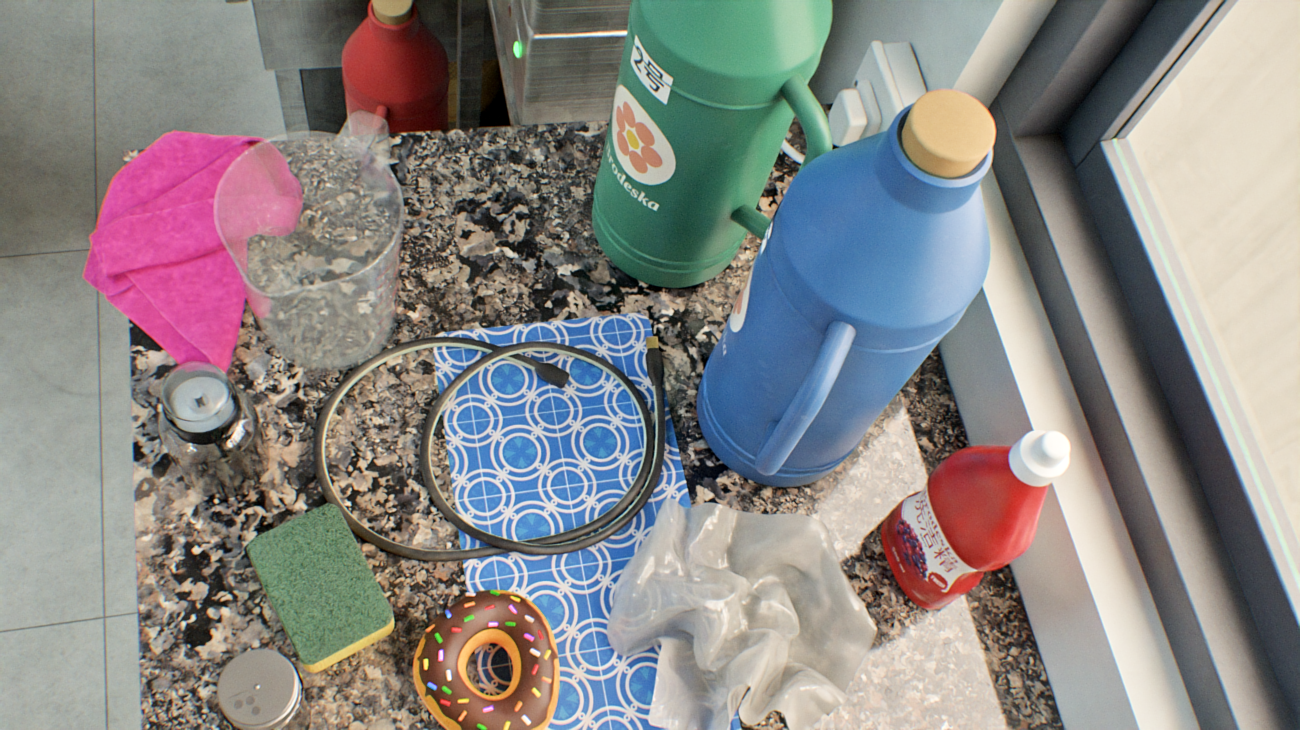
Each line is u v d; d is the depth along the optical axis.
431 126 1.505
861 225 0.649
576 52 1.085
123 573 1.710
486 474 0.879
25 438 1.772
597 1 1.031
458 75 1.649
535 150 1.009
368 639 0.802
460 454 0.883
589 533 0.867
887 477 0.927
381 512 0.858
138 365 0.879
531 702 0.779
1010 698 0.866
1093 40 0.825
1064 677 0.857
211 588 0.819
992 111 0.940
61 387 1.812
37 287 1.875
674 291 0.970
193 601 0.813
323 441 0.868
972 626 0.885
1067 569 0.837
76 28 2.088
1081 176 0.901
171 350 0.885
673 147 0.808
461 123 1.722
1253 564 0.768
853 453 0.931
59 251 1.906
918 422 0.951
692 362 0.945
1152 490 0.805
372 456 0.874
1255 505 0.765
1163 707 0.784
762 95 0.756
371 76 1.420
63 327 1.853
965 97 0.620
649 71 0.767
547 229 0.978
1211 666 0.760
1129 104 0.840
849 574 0.888
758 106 0.764
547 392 0.915
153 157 0.941
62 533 1.721
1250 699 0.752
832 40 1.124
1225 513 0.788
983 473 0.751
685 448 0.913
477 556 0.846
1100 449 0.851
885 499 0.918
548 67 1.096
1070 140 0.909
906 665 0.865
